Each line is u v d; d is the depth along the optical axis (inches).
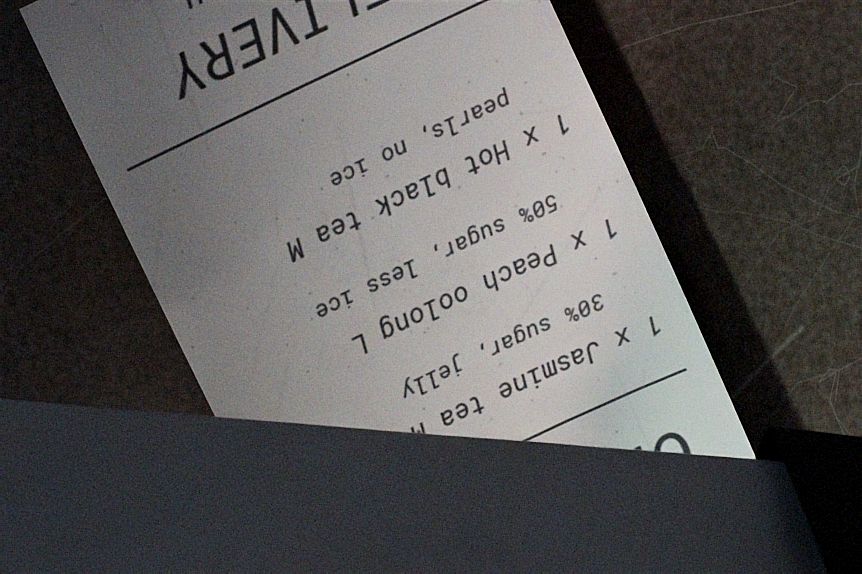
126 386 7.53
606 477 2.66
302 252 7.48
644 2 7.52
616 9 7.51
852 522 2.37
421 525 2.40
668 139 7.60
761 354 7.76
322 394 7.54
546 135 7.46
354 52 7.41
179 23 7.30
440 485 2.56
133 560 2.19
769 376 7.77
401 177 7.50
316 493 2.48
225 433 2.71
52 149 7.37
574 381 7.64
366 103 7.44
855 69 7.64
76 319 7.47
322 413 7.54
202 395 7.56
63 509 2.34
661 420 7.65
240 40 7.35
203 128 7.36
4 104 7.33
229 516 2.37
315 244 7.49
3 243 7.40
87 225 7.43
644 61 7.55
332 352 7.54
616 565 2.31
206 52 7.34
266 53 7.38
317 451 2.66
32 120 7.35
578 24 7.51
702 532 2.46
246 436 2.70
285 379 7.50
